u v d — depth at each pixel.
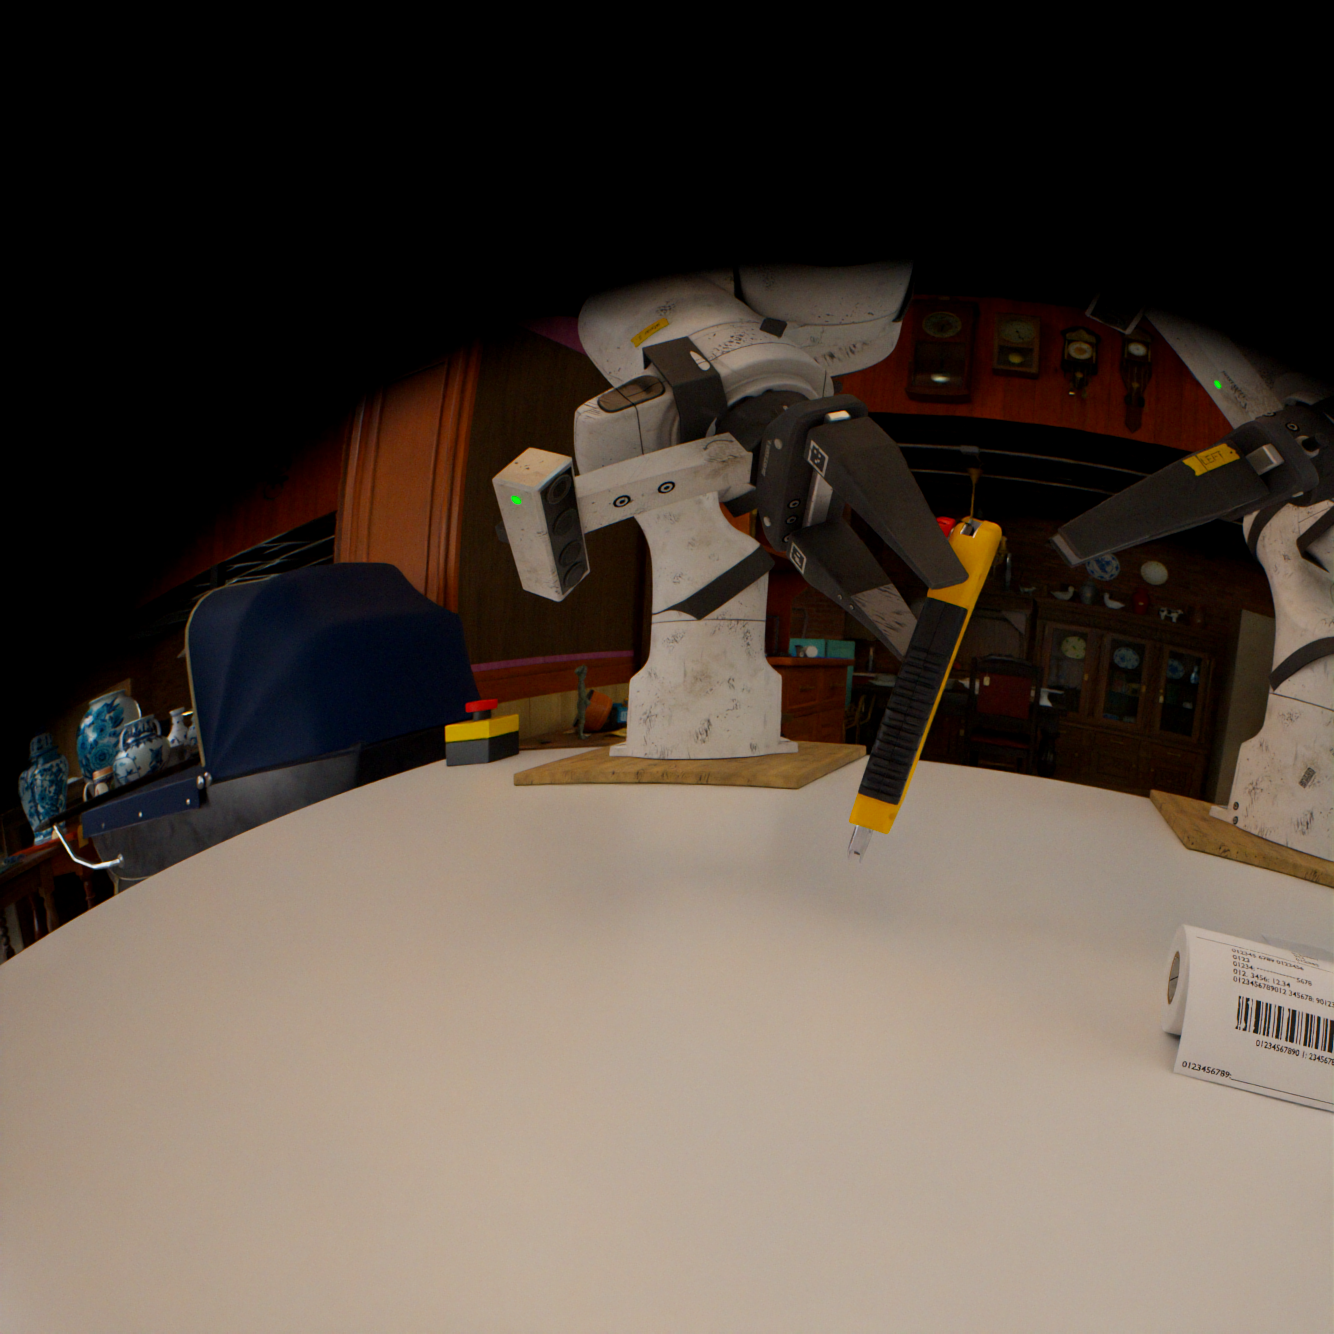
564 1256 0.177
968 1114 0.235
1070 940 0.367
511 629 1.591
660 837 0.484
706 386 0.235
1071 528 0.258
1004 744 4.606
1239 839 0.620
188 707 6.069
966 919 0.377
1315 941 0.433
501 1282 0.169
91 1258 0.156
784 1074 0.246
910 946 0.340
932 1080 0.249
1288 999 0.254
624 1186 0.198
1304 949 0.412
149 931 0.384
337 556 1.270
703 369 0.229
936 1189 0.205
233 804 1.076
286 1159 0.198
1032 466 3.785
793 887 0.401
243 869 0.489
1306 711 0.572
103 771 1.780
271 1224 0.176
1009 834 0.551
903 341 2.471
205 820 1.100
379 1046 0.251
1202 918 0.431
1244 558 5.080
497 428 1.153
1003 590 5.715
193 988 0.299
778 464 0.262
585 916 0.356
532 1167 0.202
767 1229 0.189
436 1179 0.195
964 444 3.492
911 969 0.319
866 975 0.311
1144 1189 0.212
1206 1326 0.172
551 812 0.560
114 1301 0.147
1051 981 0.322
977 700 4.476
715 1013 0.277
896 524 0.252
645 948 0.324
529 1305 0.164
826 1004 0.287
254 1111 0.216
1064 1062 0.265
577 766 0.685
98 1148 0.195
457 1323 0.158
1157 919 0.415
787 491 0.279
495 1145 0.208
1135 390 2.418
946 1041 0.270
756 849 0.463
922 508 0.252
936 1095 0.242
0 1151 0.189
